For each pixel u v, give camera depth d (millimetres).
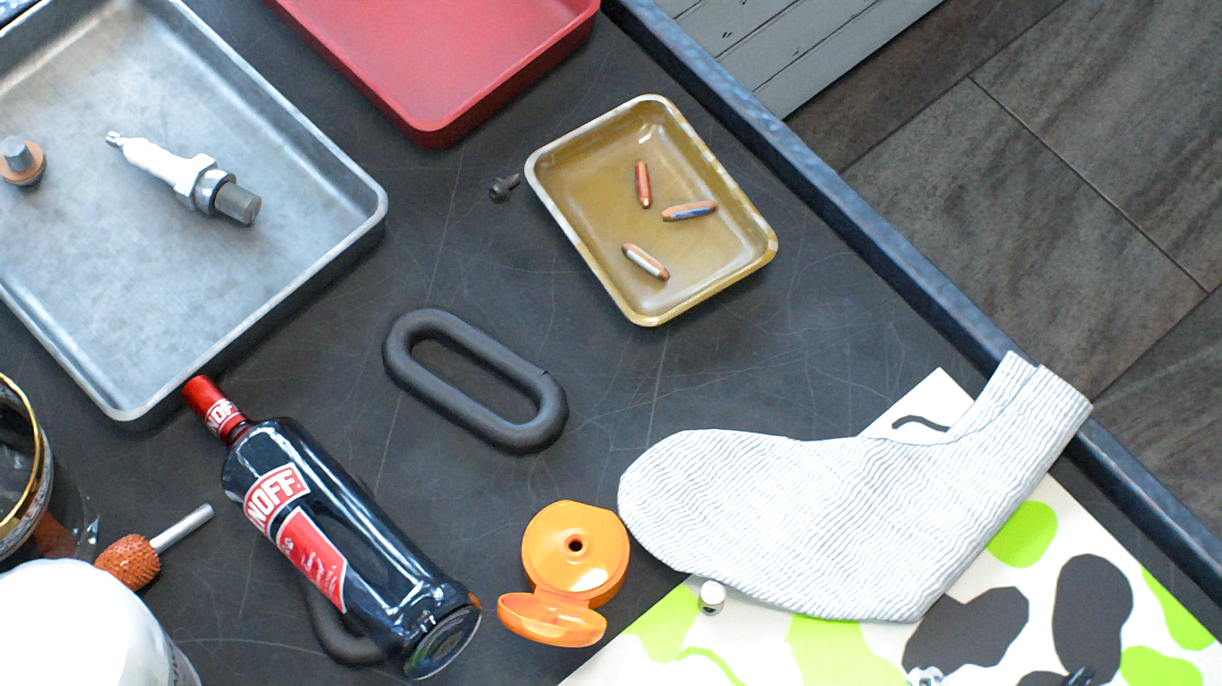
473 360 736
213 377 723
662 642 681
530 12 810
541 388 716
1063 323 1708
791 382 734
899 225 1754
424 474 713
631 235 758
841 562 689
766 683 674
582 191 767
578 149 769
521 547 699
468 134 785
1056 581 694
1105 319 1711
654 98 772
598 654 678
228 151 774
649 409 727
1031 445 702
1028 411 704
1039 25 1869
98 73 792
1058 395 700
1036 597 691
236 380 730
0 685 570
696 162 767
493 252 759
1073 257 1742
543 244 761
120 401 717
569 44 788
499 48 801
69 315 736
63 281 744
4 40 775
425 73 794
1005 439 705
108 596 587
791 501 703
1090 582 694
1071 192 1776
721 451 715
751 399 730
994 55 1852
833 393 732
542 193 749
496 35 804
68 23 798
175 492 707
